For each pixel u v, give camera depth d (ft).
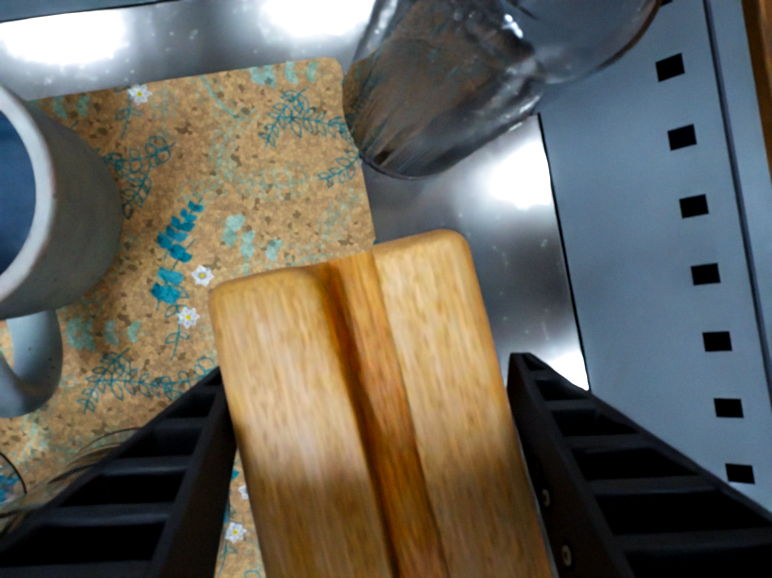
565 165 0.934
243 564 0.875
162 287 0.849
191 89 0.850
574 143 0.918
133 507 0.266
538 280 0.952
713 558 0.243
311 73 0.876
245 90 0.862
